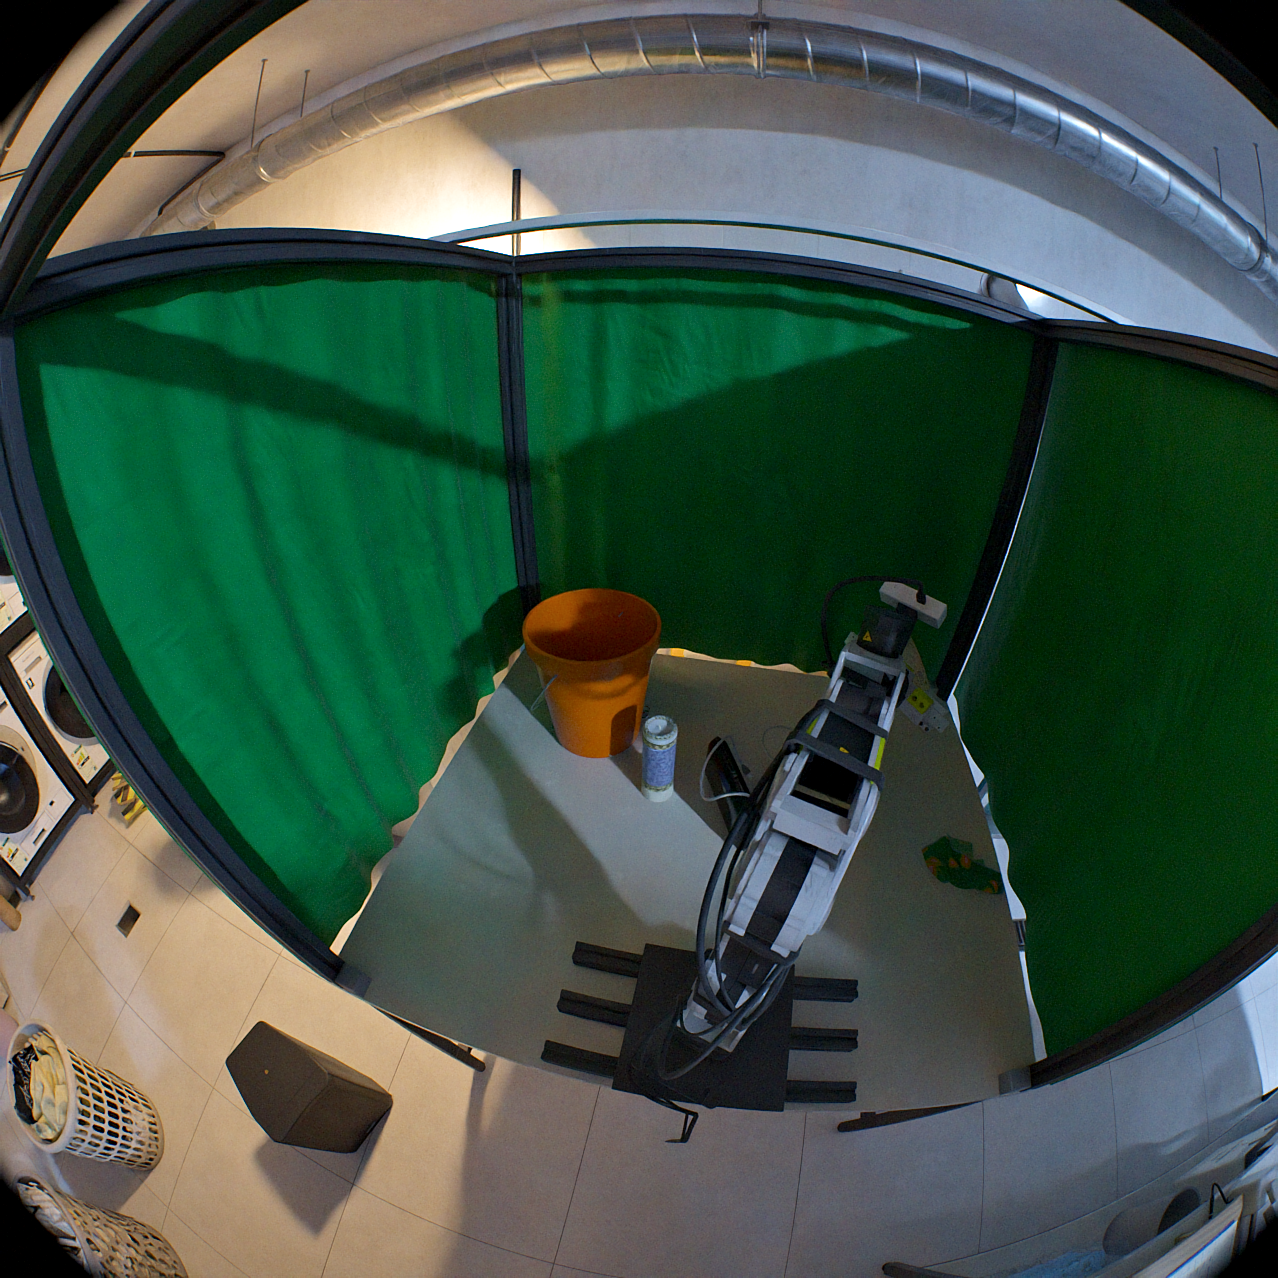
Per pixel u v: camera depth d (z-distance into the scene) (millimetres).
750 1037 546
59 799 1256
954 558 1040
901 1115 713
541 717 1120
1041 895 664
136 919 1232
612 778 985
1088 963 466
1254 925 186
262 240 295
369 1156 803
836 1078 517
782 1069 512
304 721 587
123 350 223
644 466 1074
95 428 223
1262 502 270
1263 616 279
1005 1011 554
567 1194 823
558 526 1194
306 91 807
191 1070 797
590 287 863
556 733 1035
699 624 1287
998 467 890
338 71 762
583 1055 534
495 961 663
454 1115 980
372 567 699
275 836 528
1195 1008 226
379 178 1167
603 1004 598
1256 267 400
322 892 618
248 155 727
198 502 376
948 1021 563
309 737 600
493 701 1156
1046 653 796
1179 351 330
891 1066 520
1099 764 577
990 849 822
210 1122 676
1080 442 657
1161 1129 546
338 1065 870
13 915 755
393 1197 712
